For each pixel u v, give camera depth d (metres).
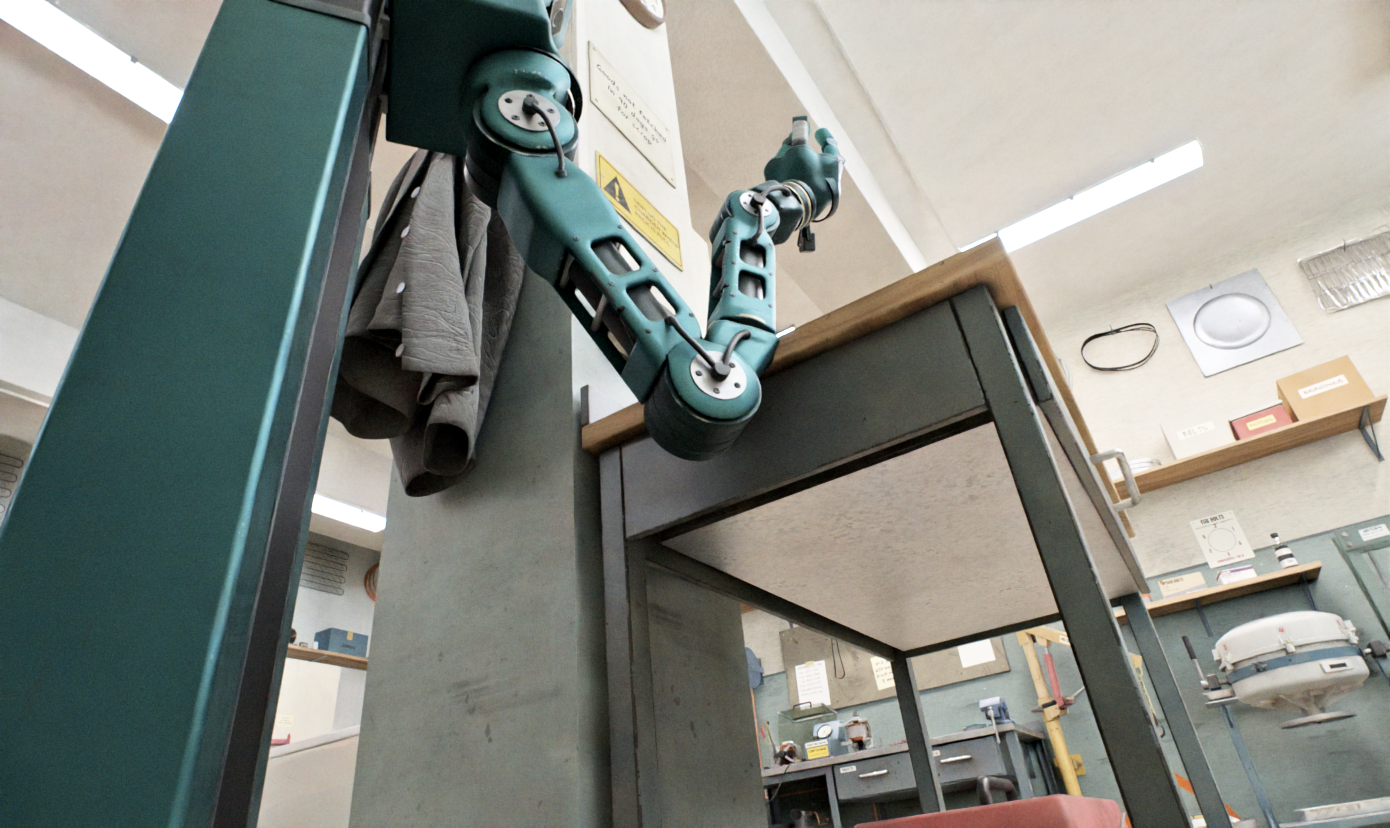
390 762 0.886
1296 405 3.747
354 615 6.471
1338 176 4.013
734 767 0.961
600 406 0.961
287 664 4.719
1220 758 3.578
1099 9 3.059
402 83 0.808
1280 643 3.092
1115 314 4.713
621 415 0.899
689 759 0.889
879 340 0.762
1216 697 3.096
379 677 0.958
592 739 0.767
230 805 0.417
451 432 1.011
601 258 0.716
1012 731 3.507
